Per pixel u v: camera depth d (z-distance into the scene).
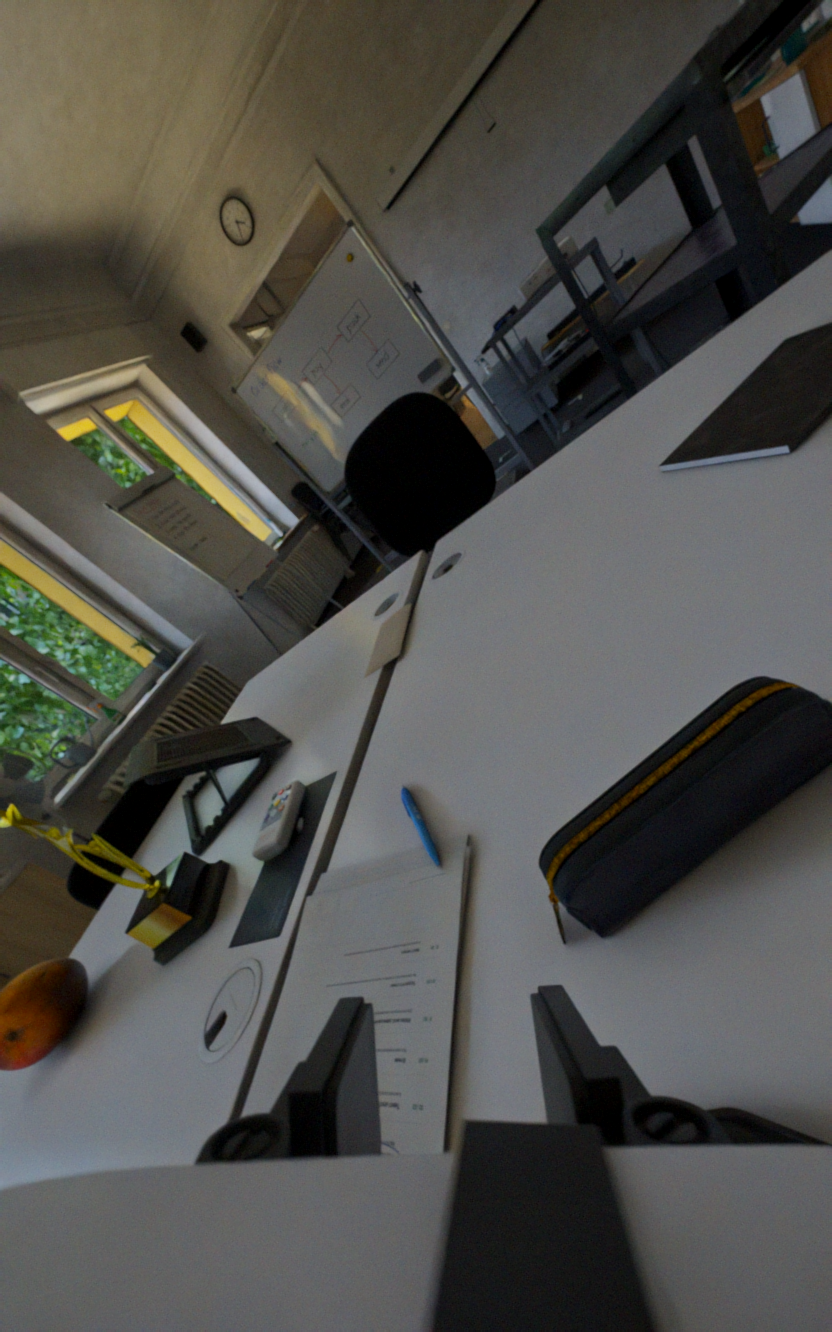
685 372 0.800
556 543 0.708
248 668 4.044
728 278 1.869
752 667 0.348
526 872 0.365
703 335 2.904
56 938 2.127
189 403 4.835
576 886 0.270
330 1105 0.073
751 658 0.354
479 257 4.055
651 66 3.226
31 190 3.304
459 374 4.646
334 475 3.005
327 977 0.428
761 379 0.590
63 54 2.808
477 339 4.443
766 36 1.338
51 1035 0.683
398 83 3.501
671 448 0.656
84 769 2.769
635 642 0.451
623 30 3.153
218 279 4.540
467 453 1.522
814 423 0.471
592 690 0.448
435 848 0.440
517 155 3.620
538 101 3.425
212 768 0.890
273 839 0.615
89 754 2.917
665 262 1.745
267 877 0.622
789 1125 0.197
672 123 1.189
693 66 1.059
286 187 4.006
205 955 0.601
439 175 3.776
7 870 2.207
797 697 0.255
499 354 2.528
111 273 4.551
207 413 4.976
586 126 3.457
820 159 1.234
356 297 2.366
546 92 3.391
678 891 0.284
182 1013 0.550
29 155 3.106
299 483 5.524
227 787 1.000
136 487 3.302
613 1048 0.092
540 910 0.337
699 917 0.267
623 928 0.291
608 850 0.269
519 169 3.667
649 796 0.269
